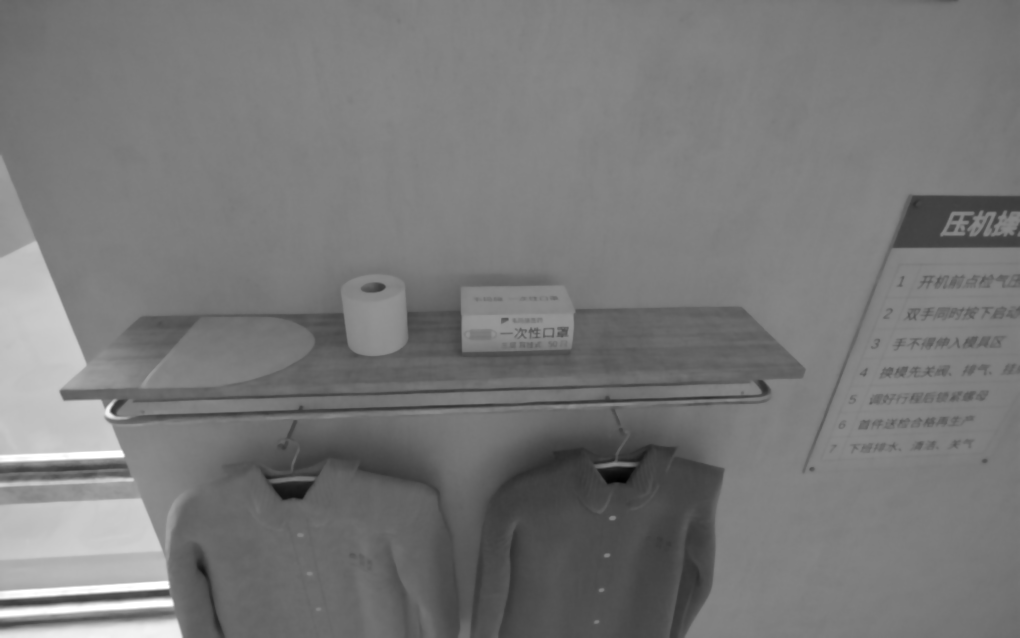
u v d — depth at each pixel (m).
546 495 1.052
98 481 1.222
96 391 0.753
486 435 1.143
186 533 0.998
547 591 1.165
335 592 1.124
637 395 1.118
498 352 0.852
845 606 1.574
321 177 0.859
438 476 1.185
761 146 0.902
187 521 0.994
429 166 0.867
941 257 1.030
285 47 0.769
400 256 0.935
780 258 1.006
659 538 1.132
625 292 1.010
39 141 0.798
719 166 0.911
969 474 1.346
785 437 1.227
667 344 0.907
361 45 0.777
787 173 0.928
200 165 0.834
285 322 0.931
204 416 0.808
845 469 1.287
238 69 0.777
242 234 0.891
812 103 0.876
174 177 0.839
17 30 0.731
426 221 0.910
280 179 0.855
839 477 1.307
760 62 0.838
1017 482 1.378
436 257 0.942
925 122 0.908
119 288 0.916
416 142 0.848
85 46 0.747
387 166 0.861
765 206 0.954
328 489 0.996
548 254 0.959
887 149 0.924
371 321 0.818
